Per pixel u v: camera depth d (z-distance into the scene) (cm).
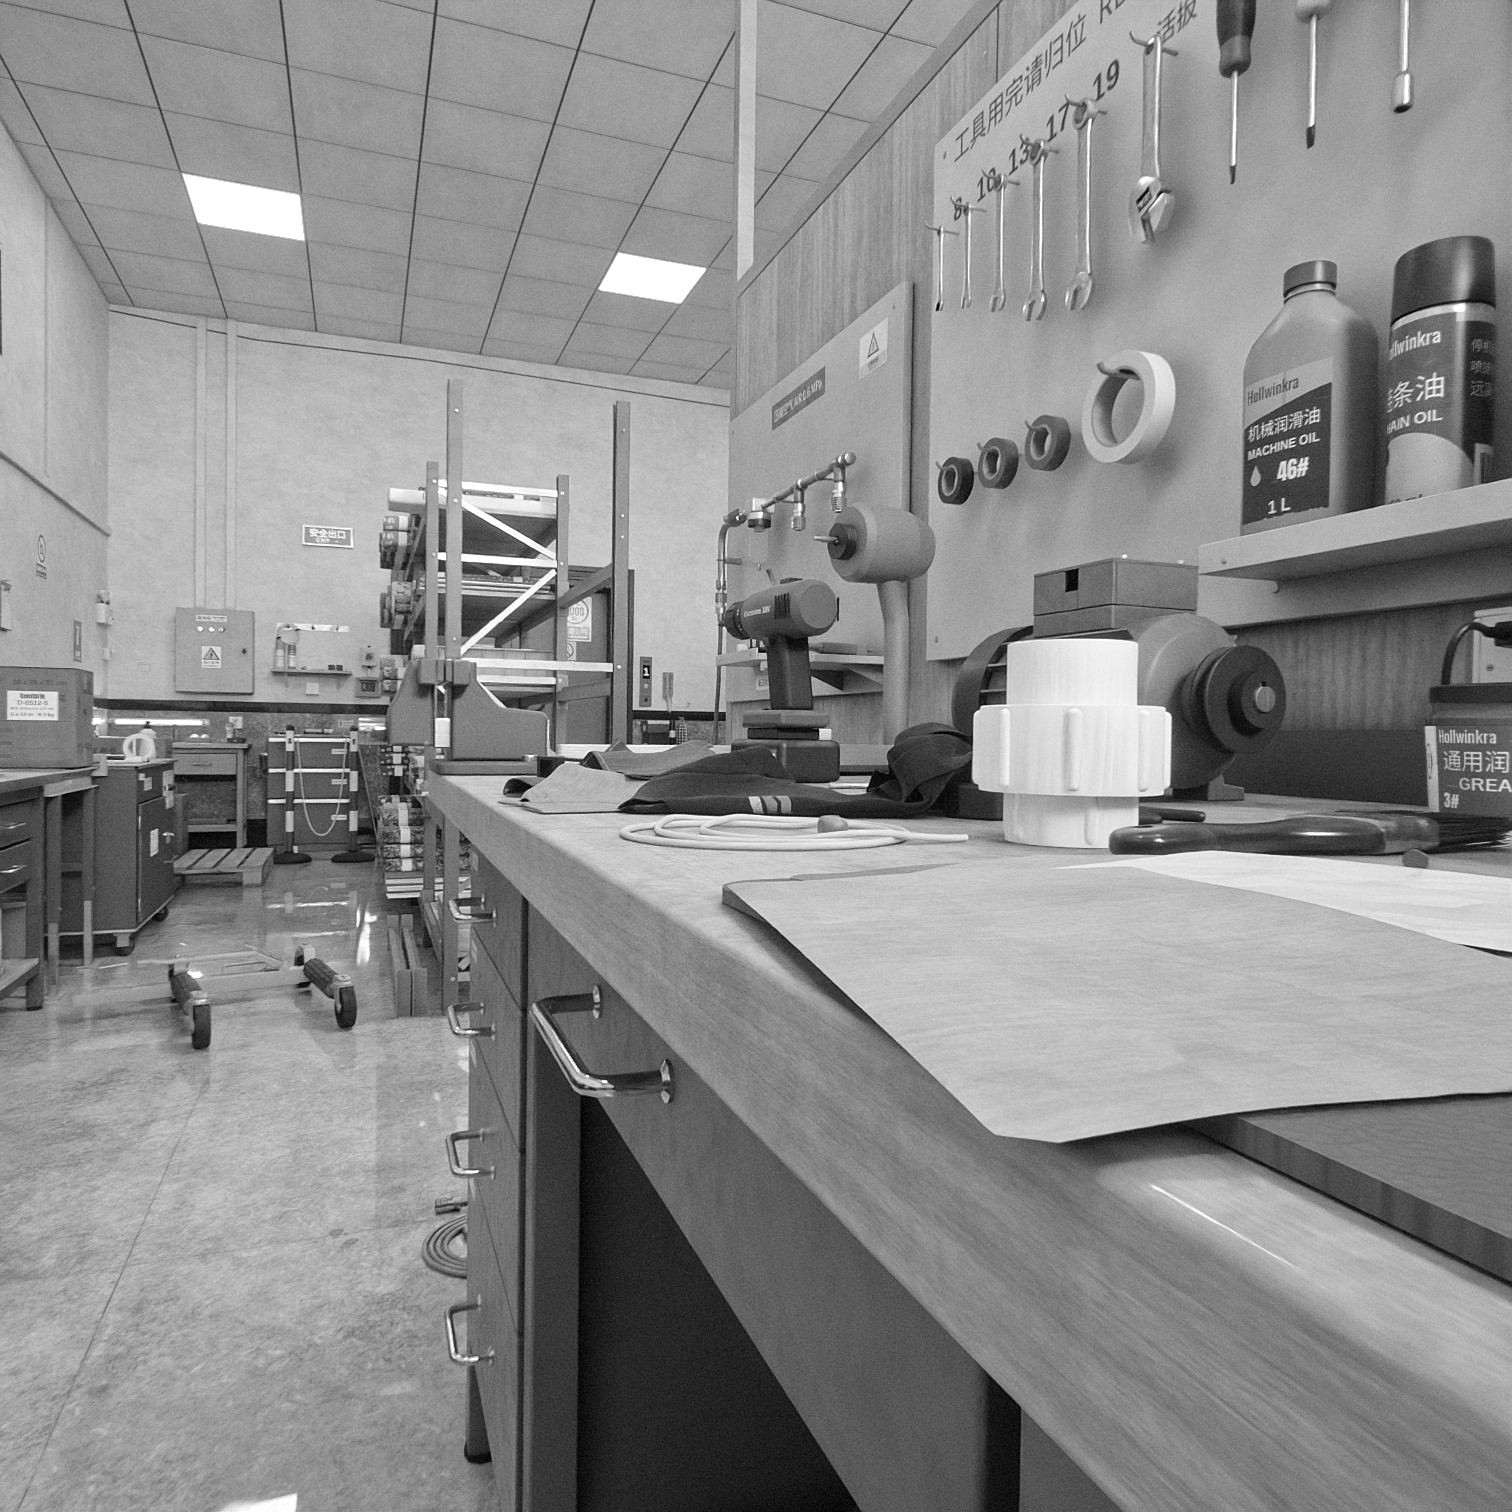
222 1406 138.7
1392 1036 15.8
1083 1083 13.6
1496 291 77.0
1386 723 87.3
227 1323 157.9
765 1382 95.2
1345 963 20.3
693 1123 42.0
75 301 650.7
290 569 781.6
